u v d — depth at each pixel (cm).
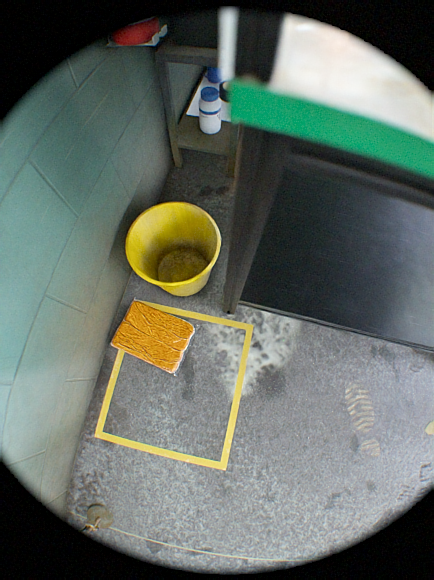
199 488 74.7
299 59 16.8
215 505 73.3
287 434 81.1
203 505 73.1
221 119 104.1
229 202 107.5
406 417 83.9
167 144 101.2
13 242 40.1
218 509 72.9
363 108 15.3
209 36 61.8
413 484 76.1
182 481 75.1
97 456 75.8
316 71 16.4
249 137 20.7
